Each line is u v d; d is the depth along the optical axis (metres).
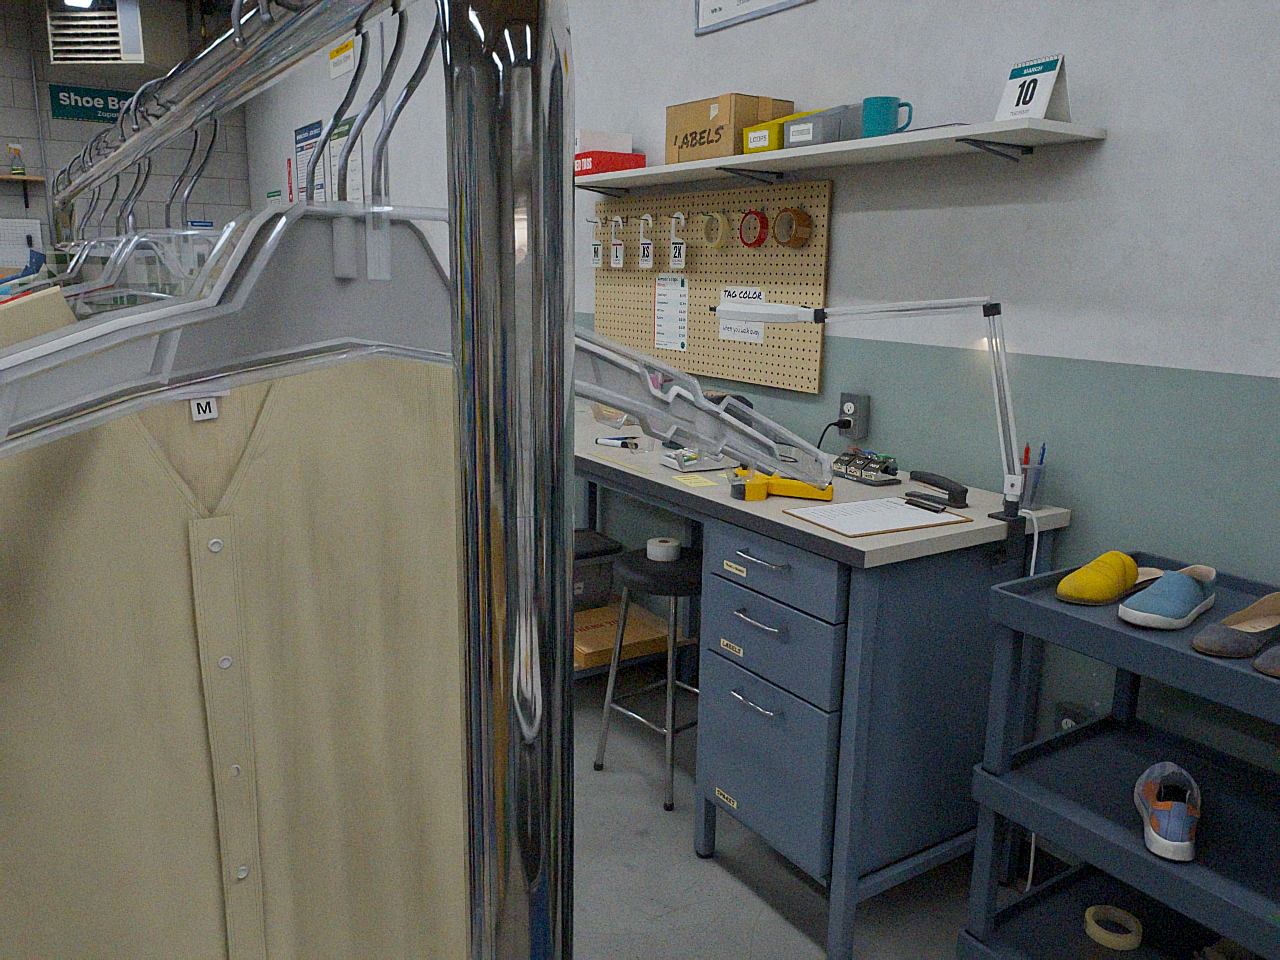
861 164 2.512
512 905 0.272
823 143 2.299
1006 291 2.194
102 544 0.634
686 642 3.264
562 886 0.278
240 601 0.694
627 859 2.370
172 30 6.723
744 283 2.908
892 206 2.441
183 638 0.674
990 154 2.192
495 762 0.263
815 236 2.642
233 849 0.720
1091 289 2.025
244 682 0.705
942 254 2.329
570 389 0.253
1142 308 1.940
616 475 2.459
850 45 2.501
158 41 6.574
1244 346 1.790
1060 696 2.184
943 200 2.311
